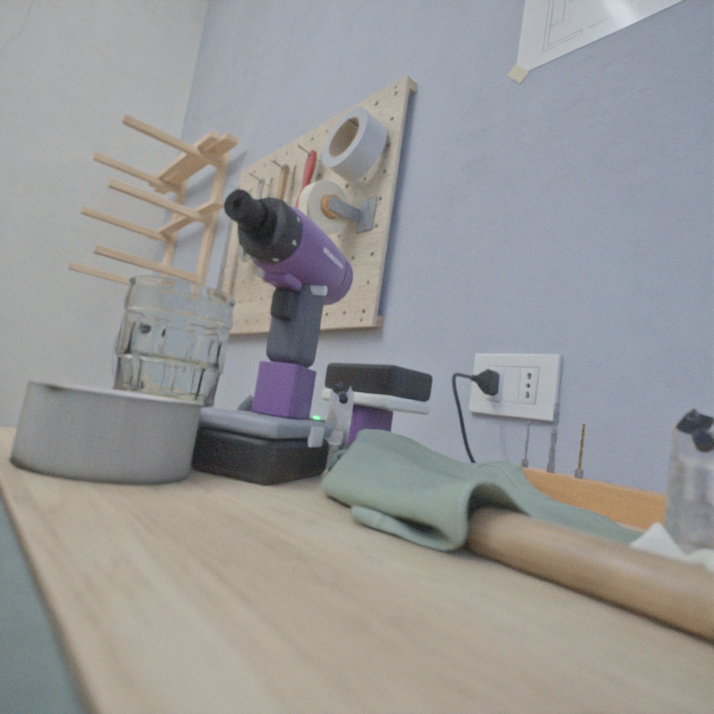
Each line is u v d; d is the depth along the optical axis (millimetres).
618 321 523
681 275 484
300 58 1210
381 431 436
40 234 1554
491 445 612
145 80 1760
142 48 1751
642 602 171
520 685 114
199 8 1888
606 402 517
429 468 397
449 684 110
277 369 390
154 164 1787
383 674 110
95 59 1650
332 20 1122
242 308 1136
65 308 1606
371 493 264
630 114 553
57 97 1578
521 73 680
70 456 256
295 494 314
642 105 544
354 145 800
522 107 669
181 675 98
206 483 305
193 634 115
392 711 97
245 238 347
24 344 1532
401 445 425
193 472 337
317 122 1086
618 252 536
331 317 869
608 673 127
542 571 200
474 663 122
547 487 452
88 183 1644
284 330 393
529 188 637
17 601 122
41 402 263
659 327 491
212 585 146
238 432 340
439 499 222
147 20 1760
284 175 1040
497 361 617
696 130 498
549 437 557
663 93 530
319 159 1000
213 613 128
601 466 509
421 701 102
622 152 552
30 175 1533
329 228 832
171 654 105
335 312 863
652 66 544
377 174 845
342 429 470
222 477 336
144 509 221
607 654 139
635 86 554
